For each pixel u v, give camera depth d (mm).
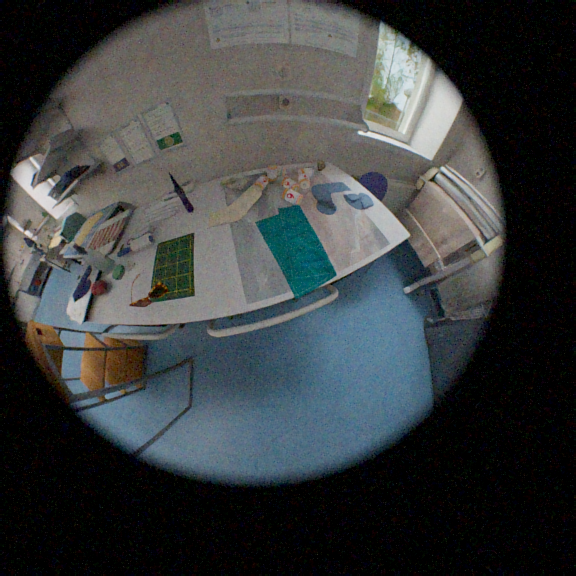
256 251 381
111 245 434
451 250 388
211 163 738
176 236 450
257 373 693
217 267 362
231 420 431
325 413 392
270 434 334
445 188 423
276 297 299
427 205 610
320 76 311
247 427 388
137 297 312
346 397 439
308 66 279
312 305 310
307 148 672
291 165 702
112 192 744
